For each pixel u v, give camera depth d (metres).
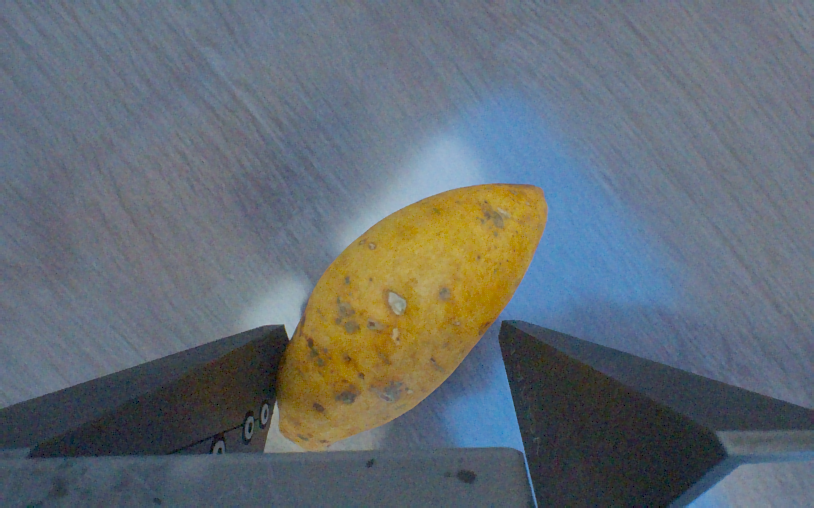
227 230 0.158
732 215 0.154
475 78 0.153
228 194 0.157
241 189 0.157
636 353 0.157
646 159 0.154
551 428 0.095
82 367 0.161
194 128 0.156
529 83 0.153
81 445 0.050
